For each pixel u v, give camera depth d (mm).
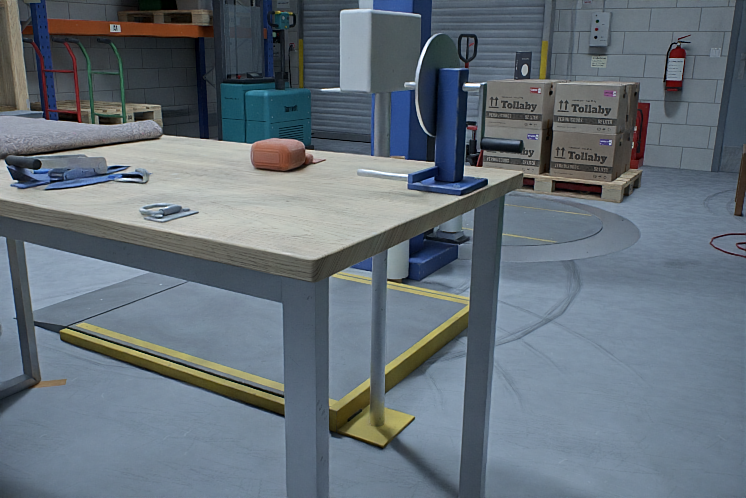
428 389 2391
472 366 1481
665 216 4934
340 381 2342
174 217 971
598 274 3639
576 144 5453
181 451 2008
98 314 2903
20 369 2502
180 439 2069
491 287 1416
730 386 2438
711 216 4951
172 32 6588
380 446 2035
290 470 948
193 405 2266
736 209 4961
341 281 3342
